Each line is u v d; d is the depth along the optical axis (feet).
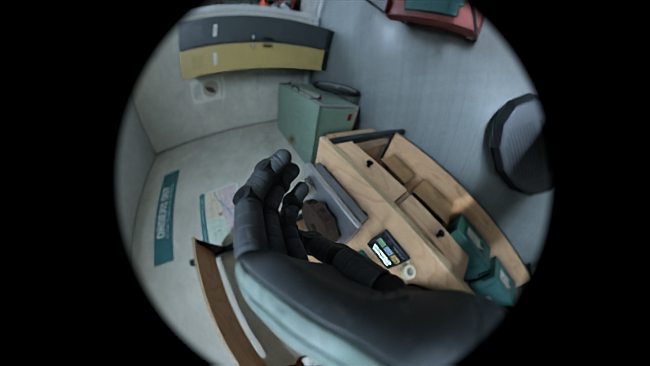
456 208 2.505
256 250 0.205
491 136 1.631
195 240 1.623
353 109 3.567
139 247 1.243
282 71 5.444
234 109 5.289
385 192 1.656
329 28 4.102
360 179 1.686
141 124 2.172
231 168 4.165
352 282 0.224
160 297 0.925
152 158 3.092
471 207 2.186
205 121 4.622
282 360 1.174
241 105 5.396
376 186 1.588
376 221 1.670
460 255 1.158
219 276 1.842
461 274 0.978
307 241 0.439
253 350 1.063
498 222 1.960
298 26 3.226
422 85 2.760
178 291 1.304
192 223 2.514
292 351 1.370
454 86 2.133
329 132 3.668
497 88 1.325
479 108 1.860
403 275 1.273
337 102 3.459
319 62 4.842
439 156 3.088
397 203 1.649
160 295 0.956
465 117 2.215
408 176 3.059
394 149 3.534
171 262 1.625
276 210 0.416
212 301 1.161
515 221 1.540
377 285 0.215
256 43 2.984
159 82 2.009
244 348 0.940
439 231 1.280
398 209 1.407
